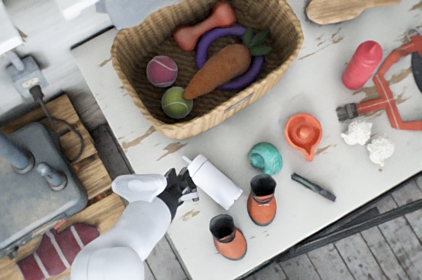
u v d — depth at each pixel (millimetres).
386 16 1626
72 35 1566
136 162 1552
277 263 1977
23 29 1438
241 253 1483
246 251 1494
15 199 1665
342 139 1563
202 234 1518
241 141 1562
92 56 1606
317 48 1610
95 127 2220
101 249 1060
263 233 1518
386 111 1572
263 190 1502
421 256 2143
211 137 1564
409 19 1625
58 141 1681
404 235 2156
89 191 1762
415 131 1567
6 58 1509
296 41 1450
